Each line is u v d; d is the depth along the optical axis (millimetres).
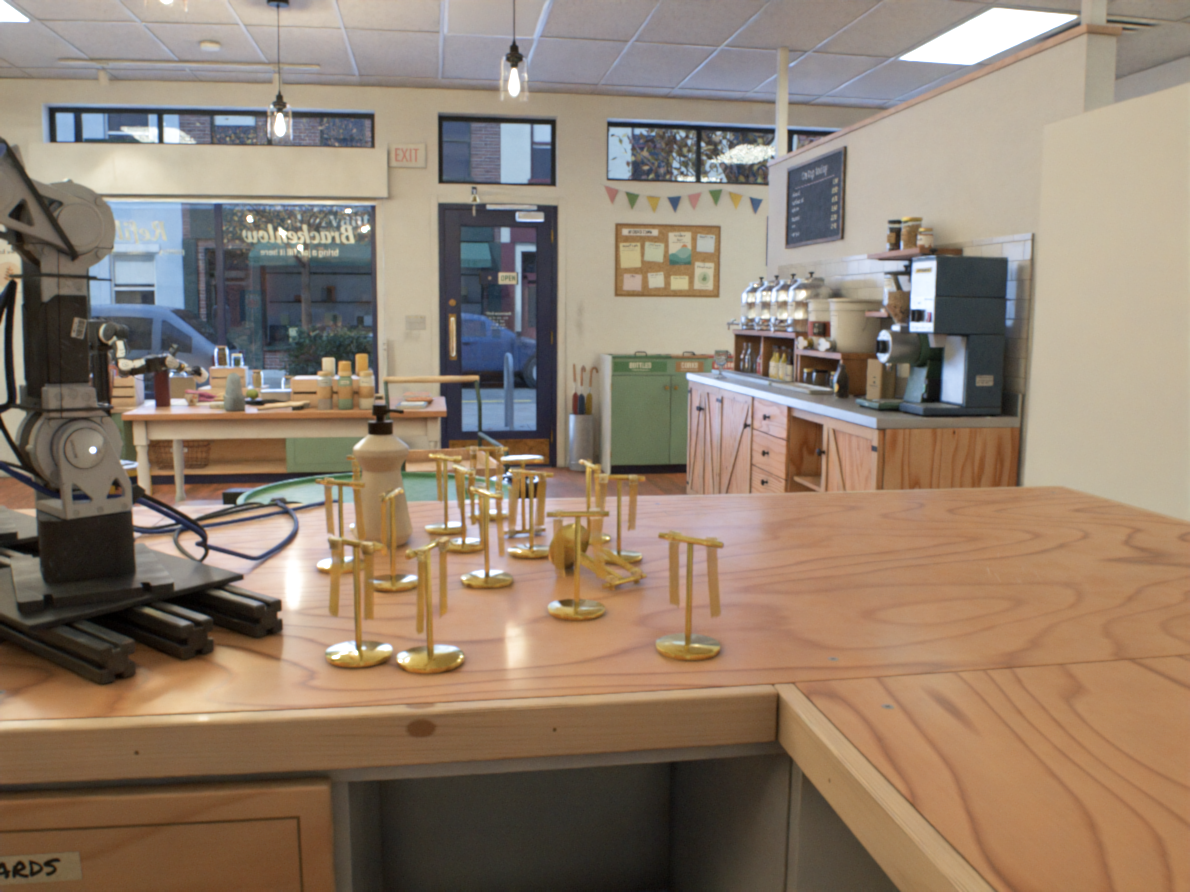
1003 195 3836
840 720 696
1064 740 660
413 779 1125
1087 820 552
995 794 585
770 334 5647
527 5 5511
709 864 1006
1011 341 3782
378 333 7821
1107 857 513
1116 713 705
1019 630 897
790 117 8124
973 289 3642
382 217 7708
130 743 677
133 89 7287
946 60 6570
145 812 680
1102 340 1772
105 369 5049
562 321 8028
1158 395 1634
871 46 6322
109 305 11061
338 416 4935
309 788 697
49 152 7145
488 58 6744
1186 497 1574
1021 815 560
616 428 7747
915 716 703
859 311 4692
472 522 1183
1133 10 5404
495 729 718
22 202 837
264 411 4917
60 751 670
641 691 752
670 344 8214
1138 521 1381
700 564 1135
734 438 5438
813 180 5746
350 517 1380
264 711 704
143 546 1007
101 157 7209
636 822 1177
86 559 877
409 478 2355
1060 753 640
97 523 878
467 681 768
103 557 885
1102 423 1777
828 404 4186
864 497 1558
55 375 847
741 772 897
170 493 6874
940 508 1472
